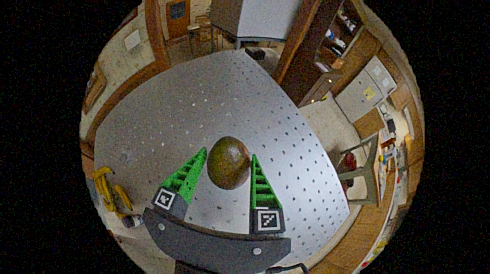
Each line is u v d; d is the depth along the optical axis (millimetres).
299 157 354
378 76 770
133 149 240
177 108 342
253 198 88
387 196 569
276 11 532
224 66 476
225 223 235
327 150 1479
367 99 1253
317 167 351
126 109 281
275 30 774
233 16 570
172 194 71
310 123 1611
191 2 1241
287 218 275
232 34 763
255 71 494
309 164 350
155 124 300
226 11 580
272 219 70
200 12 1980
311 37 703
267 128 388
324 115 1776
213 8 695
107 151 167
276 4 445
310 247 215
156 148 272
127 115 274
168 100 348
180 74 414
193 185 104
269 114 399
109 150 177
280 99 442
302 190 309
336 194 318
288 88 1421
